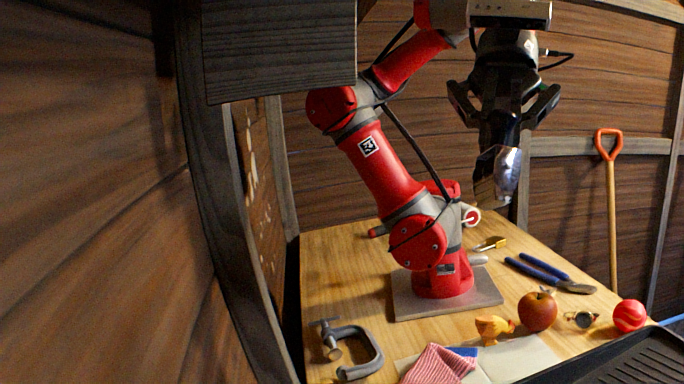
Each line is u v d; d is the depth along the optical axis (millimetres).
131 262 152
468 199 1356
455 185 693
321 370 556
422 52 531
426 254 588
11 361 55
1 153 51
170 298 204
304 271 819
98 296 114
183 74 221
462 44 1070
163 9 169
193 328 248
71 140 90
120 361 127
